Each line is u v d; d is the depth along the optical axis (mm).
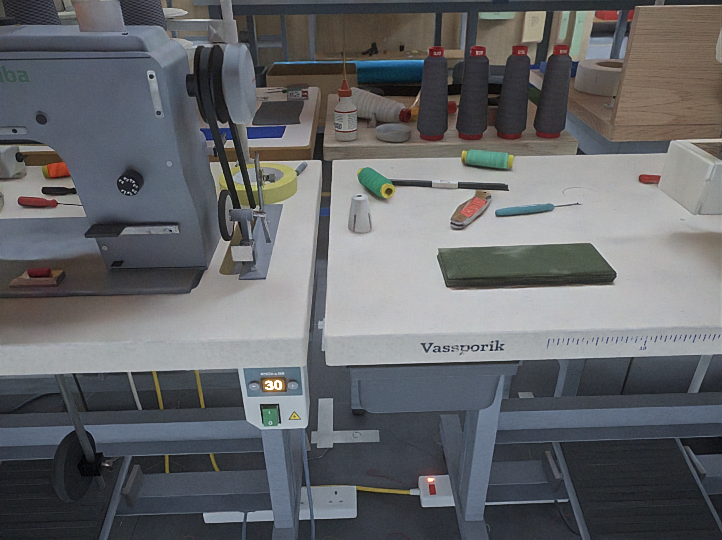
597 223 755
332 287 620
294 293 610
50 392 1510
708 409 1048
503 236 724
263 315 574
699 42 947
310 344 773
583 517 1000
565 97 1047
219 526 1201
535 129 1139
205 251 637
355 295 605
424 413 1486
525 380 1595
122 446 1029
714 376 1603
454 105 1223
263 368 616
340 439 1409
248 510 1106
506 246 672
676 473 1055
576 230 737
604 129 1052
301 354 552
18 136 557
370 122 1150
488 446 948
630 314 570
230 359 552
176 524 1207
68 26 573
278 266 661
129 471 1330
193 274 632
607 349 562
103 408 1512
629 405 999
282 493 992
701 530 977
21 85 533
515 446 1386
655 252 683
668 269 647
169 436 1034
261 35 5260
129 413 993
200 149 656
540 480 1098
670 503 1013
